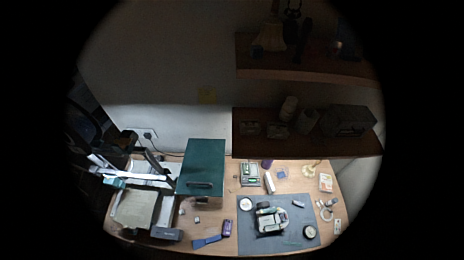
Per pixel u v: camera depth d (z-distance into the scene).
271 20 0.271
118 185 0.556
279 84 0.535
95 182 1.485
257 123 0.512
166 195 0.676
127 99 0.618
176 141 0.852
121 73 0.519
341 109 0.458
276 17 0.269
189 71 0.511
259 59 0.266
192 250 0.556
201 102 0.607
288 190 0.733
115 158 1.723
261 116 0.584
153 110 0.665
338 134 0.478
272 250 0.548
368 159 0.826
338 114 0.440
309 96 0.568
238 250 0.555
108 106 0.654
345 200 1.000
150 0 0.342
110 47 0.440
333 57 0.276
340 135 0.482
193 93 0.584
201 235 0.600
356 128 0.443
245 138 0.508
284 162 0.848
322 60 0.272
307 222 0.617
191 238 0.590
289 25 0.315
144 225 0.537
